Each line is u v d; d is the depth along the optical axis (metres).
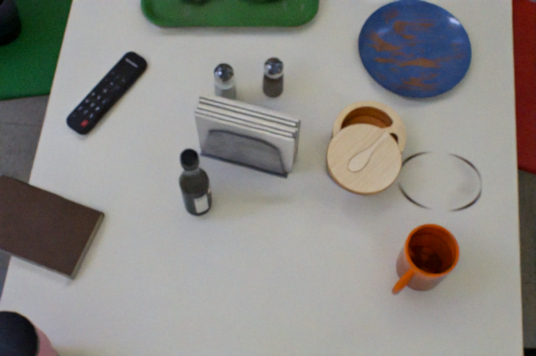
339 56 1.347
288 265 1.195
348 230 1.219
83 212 1.199
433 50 1.350
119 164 1.256
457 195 1.247
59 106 1.296
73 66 1.328
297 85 1.322
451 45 1.351
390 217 1.230
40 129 2.097
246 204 1.233
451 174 1.262
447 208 1.238
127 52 1.322
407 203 1.240
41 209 1.199
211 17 1.369
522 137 1.609
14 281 1.176
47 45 1.674
